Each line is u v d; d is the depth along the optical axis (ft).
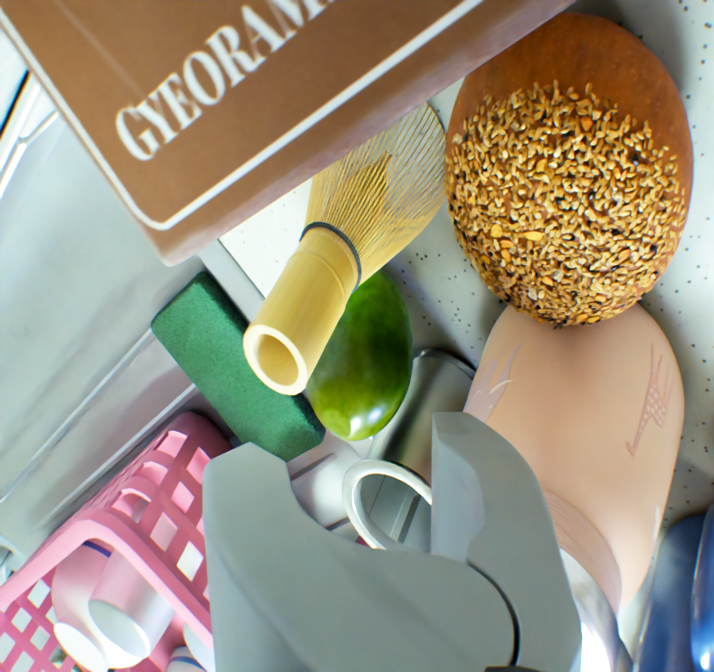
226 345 1.681
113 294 1.817
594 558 1.024
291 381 1.058
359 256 1.117
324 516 1.912
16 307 2.024
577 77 0.922
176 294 1.717
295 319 1.022
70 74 0.297
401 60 0.234
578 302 1.006
